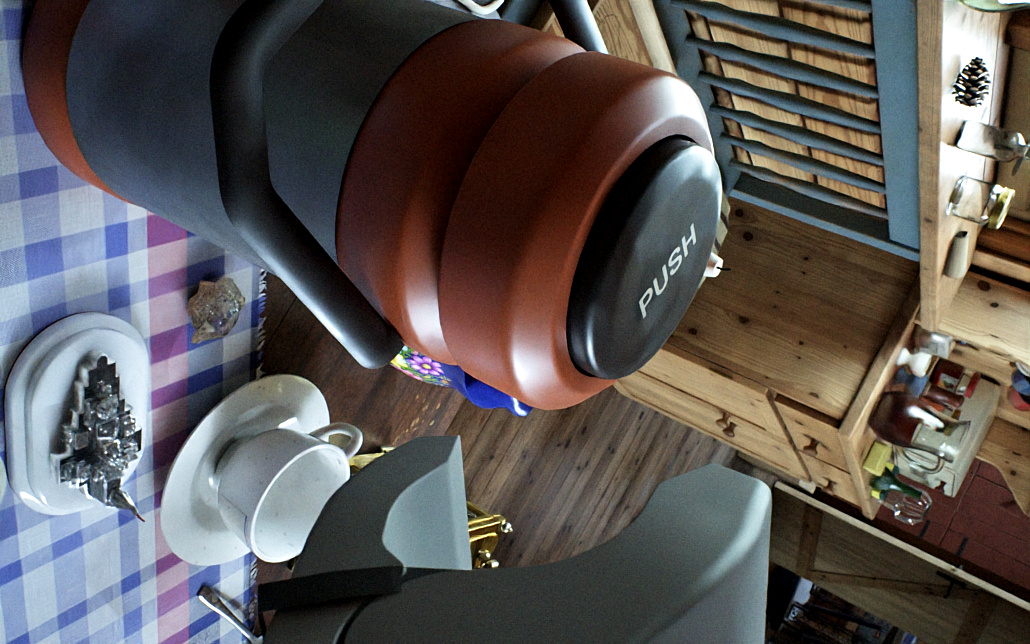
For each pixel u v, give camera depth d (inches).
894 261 77.69
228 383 25.01
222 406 24.18
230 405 24.44
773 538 239.10
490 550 29.34
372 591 7.90
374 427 31.14
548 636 7.36
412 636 7.44
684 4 59.25
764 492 9.72
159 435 23.80
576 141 12.46
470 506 29.91
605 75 13.19
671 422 148.01
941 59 42.56
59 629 23.67
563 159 12.40
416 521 9.71
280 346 26.09
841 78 58.41
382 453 31.44
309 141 14.16
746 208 83.49
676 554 8.23
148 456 23.78
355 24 14.67
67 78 16.87
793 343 78.34
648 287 14.00
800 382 77.15
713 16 58.36
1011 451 101.96
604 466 132.82
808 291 79.30
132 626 25.70
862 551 218.66
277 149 14.47
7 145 17.95
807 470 104.05
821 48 59.26
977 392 93.07
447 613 7.66
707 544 8.40
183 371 23.61
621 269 13.00
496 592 7.86
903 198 67.19
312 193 14.24
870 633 322.39
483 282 12.86
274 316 25.45
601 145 12.59
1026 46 51.04
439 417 34.10
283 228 12.64
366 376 29.72
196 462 24.37
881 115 58.85
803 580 264.98
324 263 13.33
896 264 77.56
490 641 7.34
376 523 8.84
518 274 12.56
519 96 13.05
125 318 21.61
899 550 209.42
